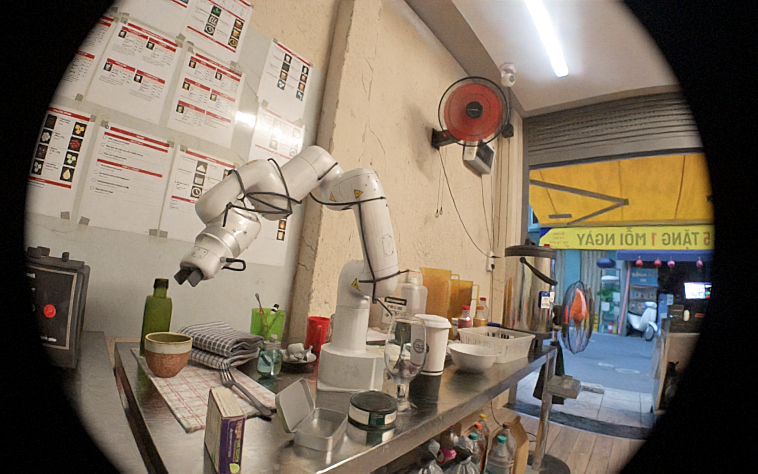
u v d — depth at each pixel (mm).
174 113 895
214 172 994
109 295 766
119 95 776
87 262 727
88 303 725
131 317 806
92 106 725
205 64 960
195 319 943
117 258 785
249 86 1085
